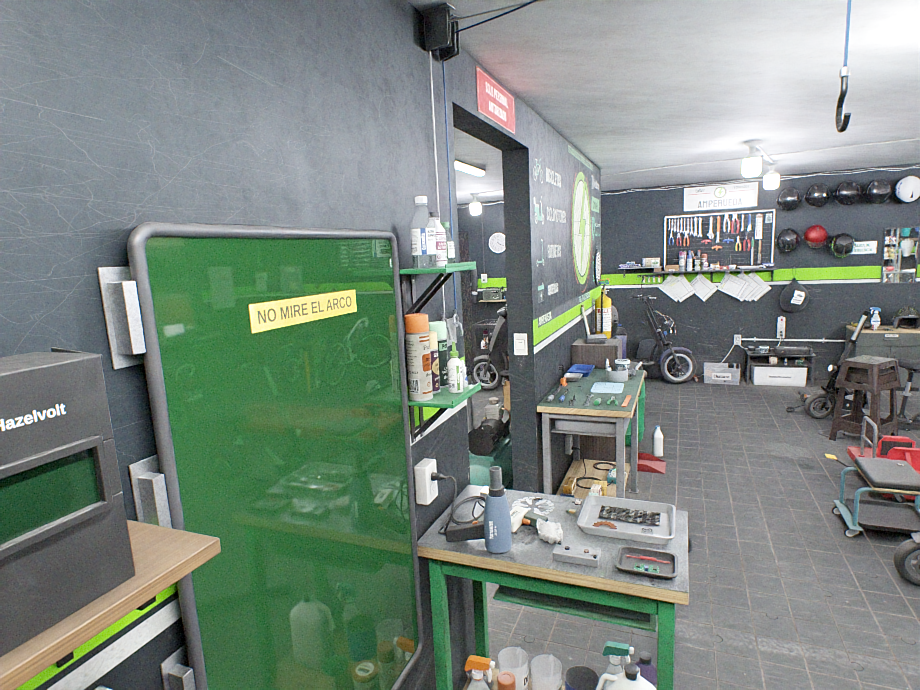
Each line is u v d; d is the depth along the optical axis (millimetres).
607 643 1810
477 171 4619
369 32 1359
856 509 3061
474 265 1590
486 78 2147
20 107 650
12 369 505
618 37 1891
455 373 1566
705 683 2137
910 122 3635
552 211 3279
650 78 2378
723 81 2479
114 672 773
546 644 2392
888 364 4341
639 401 4651
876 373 4253
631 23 1777
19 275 653
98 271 737
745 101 2858
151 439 820
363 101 1340
